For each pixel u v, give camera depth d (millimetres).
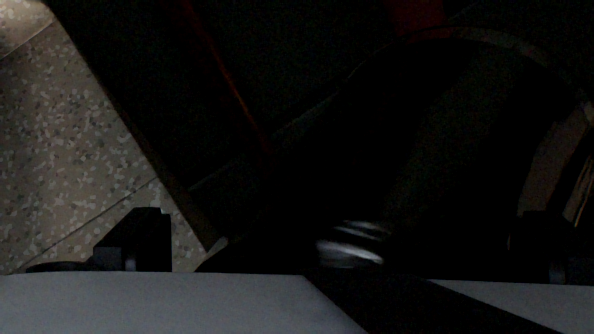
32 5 460
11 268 432
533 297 113
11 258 434
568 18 706
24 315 111
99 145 438
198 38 516
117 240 176
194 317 103
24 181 447
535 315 103
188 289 119
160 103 590
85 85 454
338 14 594
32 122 458
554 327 98
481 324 76
